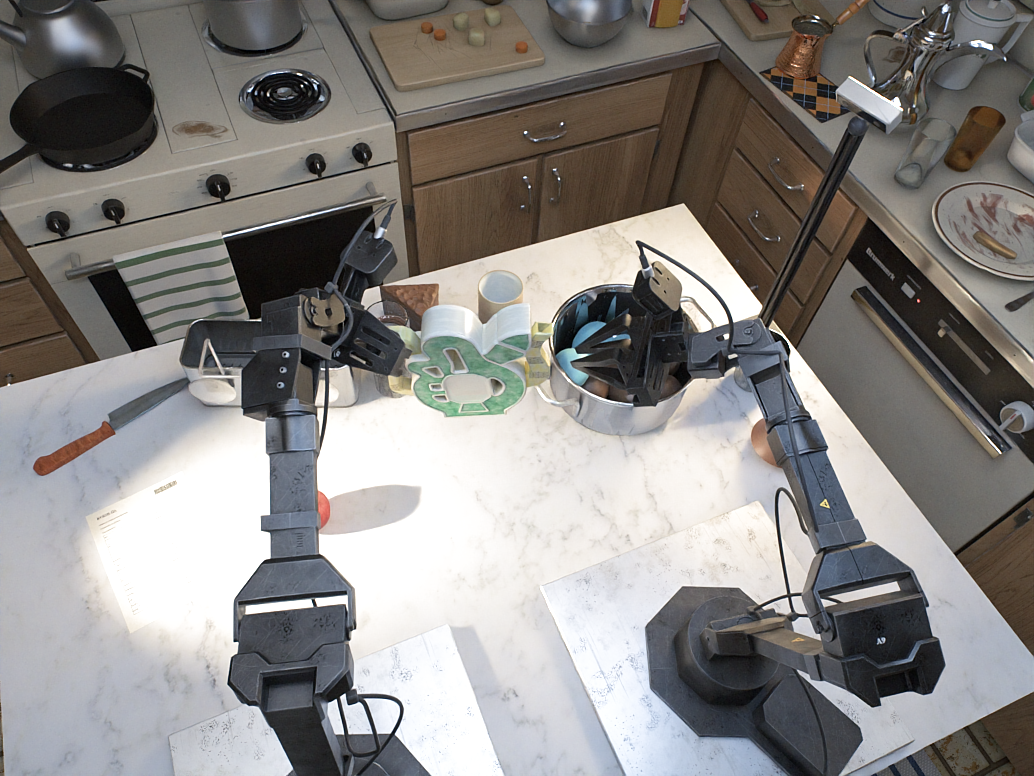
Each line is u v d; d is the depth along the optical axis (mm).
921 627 704
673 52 1829
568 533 1220
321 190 1709
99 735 1028
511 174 1937
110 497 1217
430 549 1194
